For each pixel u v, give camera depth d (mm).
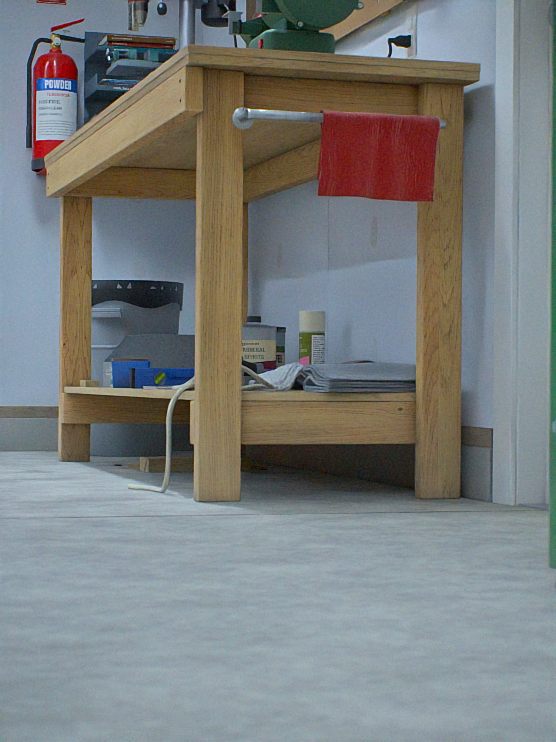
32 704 1290
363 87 3559
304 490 3809
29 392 5722
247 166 4995
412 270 3957
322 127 3356
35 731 1191
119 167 5022
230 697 1324
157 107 3626
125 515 3074
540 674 1440
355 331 4335
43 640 1604
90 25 5783
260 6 3518
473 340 3612
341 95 3545
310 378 3586
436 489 3562
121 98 3985
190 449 5863
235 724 1221
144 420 5041
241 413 3483
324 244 4578
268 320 5085
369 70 3470
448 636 1650
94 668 1452
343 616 1784
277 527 2851
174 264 5865
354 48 4362
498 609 1848
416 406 3582
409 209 3979
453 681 1403
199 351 3420
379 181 3393
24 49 5719
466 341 3648
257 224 5208
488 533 2771
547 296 3410
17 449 5695
